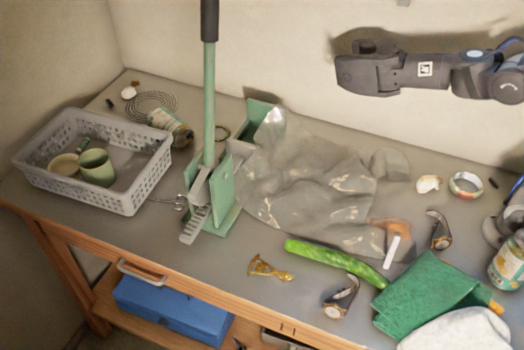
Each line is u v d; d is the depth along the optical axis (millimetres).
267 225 935
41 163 1065
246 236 916
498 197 986
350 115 1133
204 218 885
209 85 744
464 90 764
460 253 885
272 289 832
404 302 767
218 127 1153
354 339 765
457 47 905
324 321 788
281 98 1188
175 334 1369
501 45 743
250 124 1131
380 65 804
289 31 1041
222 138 1117
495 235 894
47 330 1388
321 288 833
